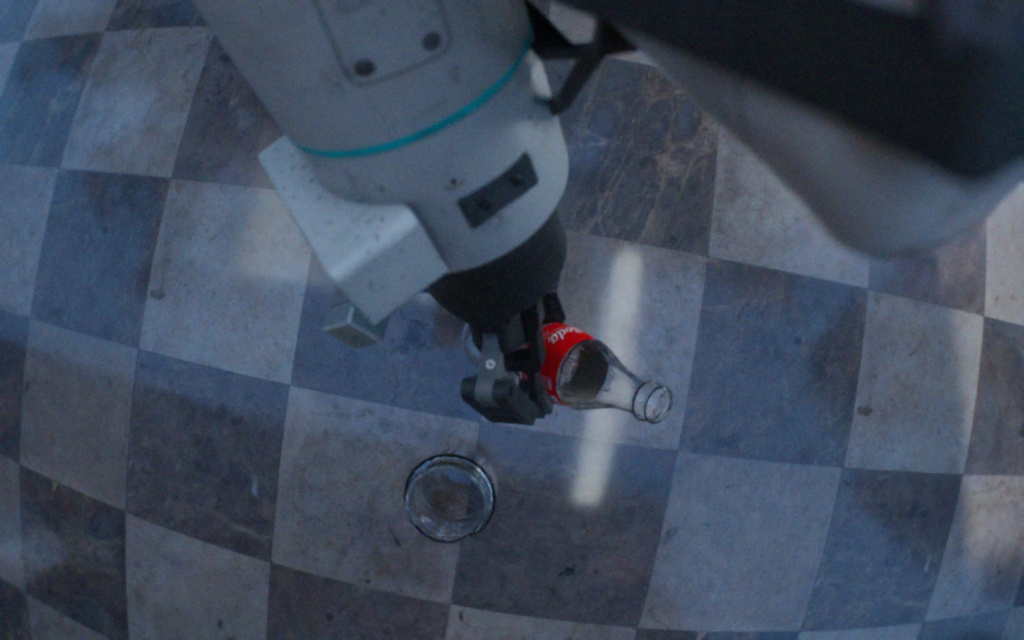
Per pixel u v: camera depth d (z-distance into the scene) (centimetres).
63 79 57.0
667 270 53.5
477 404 31.1
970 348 52.0
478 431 52.8
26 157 56.4
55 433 53.6
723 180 54.0
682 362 52.8
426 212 21.0
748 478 51.8
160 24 57.0
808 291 53.0
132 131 56.0
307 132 18.3
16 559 52.5
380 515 52.4
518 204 22.4
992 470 50.8
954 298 52.5
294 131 18.7
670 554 51.4
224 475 52.9
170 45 56.7
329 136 18.1
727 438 52.2
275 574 52.1
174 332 54.1
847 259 53.2
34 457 53.4
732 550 51.3
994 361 51.8
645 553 51.5
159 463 53.1
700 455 52.1
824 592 50.6
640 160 54.3
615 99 54.9
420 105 17.3
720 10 7.9
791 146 8.3
